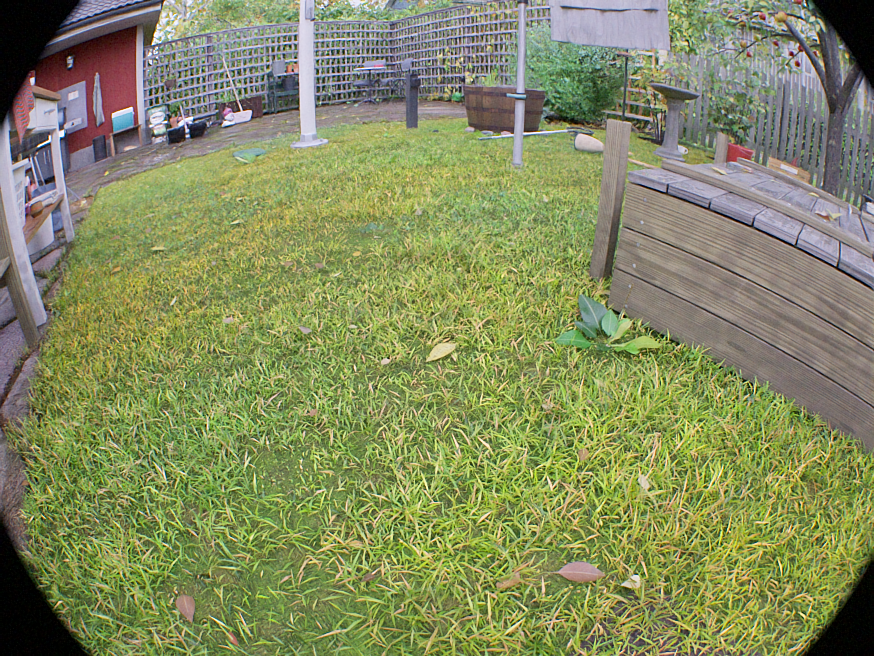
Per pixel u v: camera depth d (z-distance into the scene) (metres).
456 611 0.413
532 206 1.689
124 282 1.110
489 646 0.381
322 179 2.076
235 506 0.524
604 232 1.053
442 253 1.211
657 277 0.873
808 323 0.609
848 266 0.508
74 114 4.759
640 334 0.913
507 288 1.042
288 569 0.452
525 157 2.548
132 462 0.543
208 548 0.457
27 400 0.601
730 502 0.519
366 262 1.209
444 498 0.566
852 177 3.012
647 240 0.863
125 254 1.299
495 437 0.663
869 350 0.499
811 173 3.483
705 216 0.735
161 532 0.463
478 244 1.244
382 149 2.824
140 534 0.450
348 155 2.530
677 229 0.796
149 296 1.043
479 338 0.895
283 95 7.531
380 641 0.370
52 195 1.245
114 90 5.150
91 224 1.693
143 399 0.692
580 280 1.108
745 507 0.484
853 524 0.403
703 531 0.482
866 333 0.500
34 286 0.856
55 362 0.740
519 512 0.543
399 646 0.378
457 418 0.700
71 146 5.006
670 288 0.854
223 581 0.420
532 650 0.365
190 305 0.967
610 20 2.208
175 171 2.748
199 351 0.825
